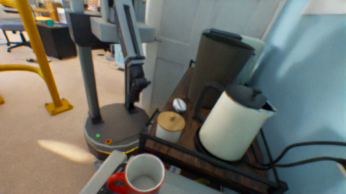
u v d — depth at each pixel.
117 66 2.924
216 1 1.016
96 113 1.292
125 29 0.729
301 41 0.568
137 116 1.447
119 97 2.076
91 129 1.215
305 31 0.564
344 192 0.275
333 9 0.446
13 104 1.616
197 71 0.622
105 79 2.420
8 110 1.535
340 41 0.394
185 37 1.196
